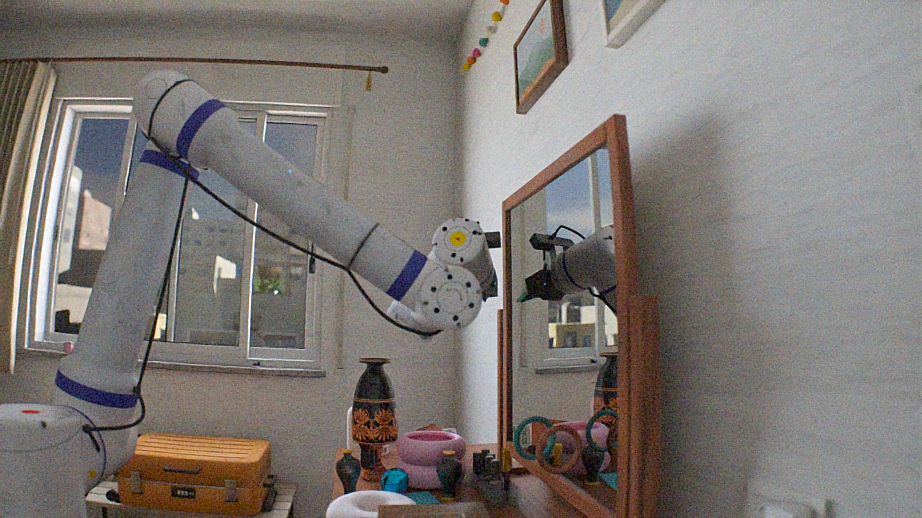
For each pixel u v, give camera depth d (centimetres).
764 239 51.3
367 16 221.4
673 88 69.7
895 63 34.4
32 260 180.3
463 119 218.9
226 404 189.8
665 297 70.0
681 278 66.5
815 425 41.3
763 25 51.0
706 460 56.9
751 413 50.5
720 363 56.9
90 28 205.3
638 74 79.4
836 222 41.5
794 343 45.7
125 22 206.8
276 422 193.1
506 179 151.9
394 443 202.3
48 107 188.6
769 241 50.5
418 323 83.8
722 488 53.0
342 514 70.4
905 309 33.3
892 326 34.4
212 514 143.9
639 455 56.1
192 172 84.2
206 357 194.3
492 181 167.5
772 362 48.4
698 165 63.9
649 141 76.1
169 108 69.0
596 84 94.7
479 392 170.6
